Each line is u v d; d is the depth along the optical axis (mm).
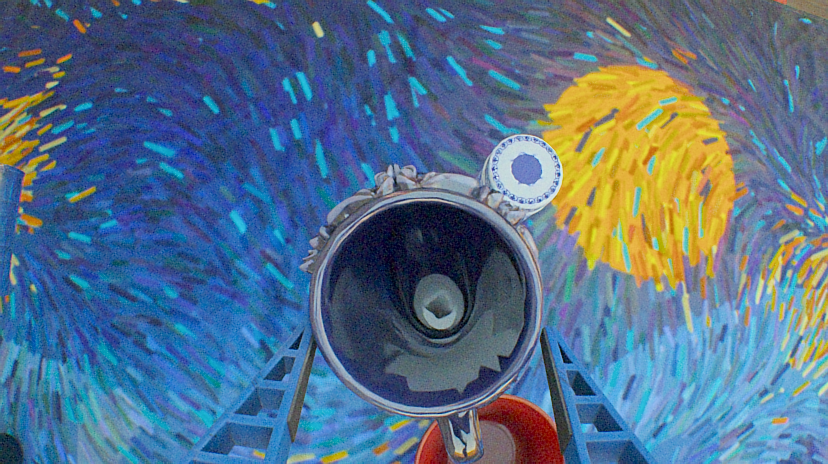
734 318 599
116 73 609
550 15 659
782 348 596
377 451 547
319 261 164
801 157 650
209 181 591
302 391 156
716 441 568
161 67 613
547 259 598
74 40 614
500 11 655
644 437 566
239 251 578
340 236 163
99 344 546
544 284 593
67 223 569
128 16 625
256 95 613
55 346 540
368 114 617
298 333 173
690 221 618
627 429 140
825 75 683
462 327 246
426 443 478
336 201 595
